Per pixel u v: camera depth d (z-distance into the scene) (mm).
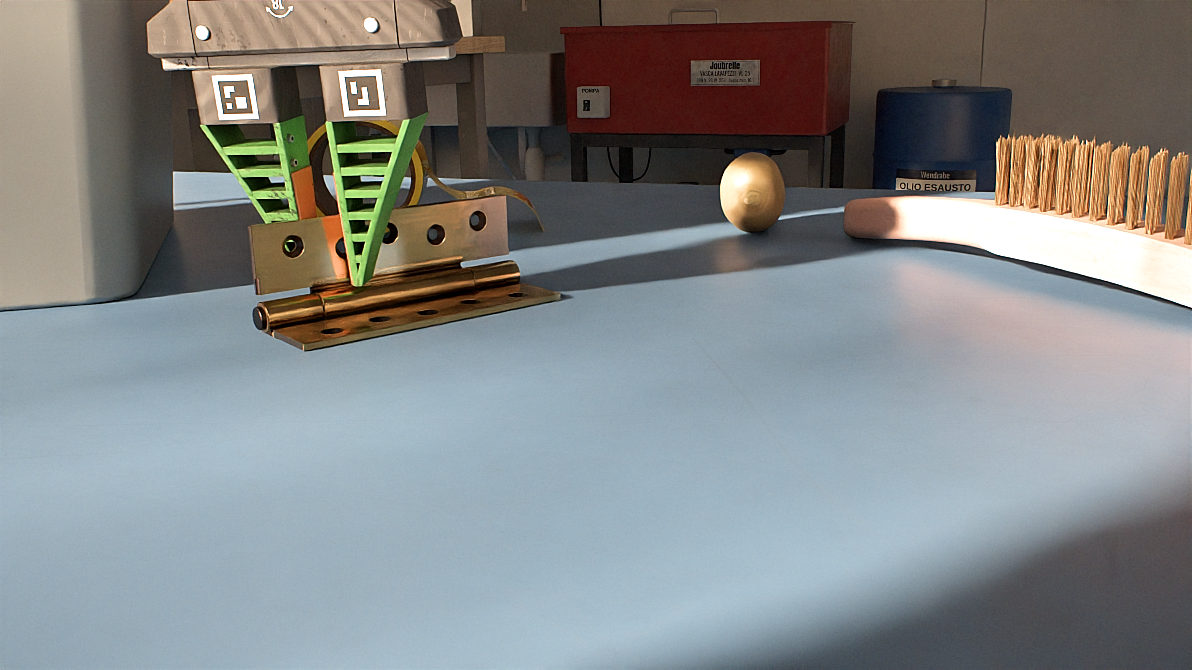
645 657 214
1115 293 498
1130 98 3367
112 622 231
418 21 422
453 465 312
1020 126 3491
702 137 3188
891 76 3582
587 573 248
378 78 435
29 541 269
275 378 397
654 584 242
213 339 451
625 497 288
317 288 475
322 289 476
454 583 244
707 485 295
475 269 515
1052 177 512
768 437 329
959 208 552
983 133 3141
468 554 258
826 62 3006
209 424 350
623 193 846
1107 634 219
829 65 3023
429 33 424
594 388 378
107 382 396
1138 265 459
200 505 288
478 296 502
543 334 448
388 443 330
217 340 449
